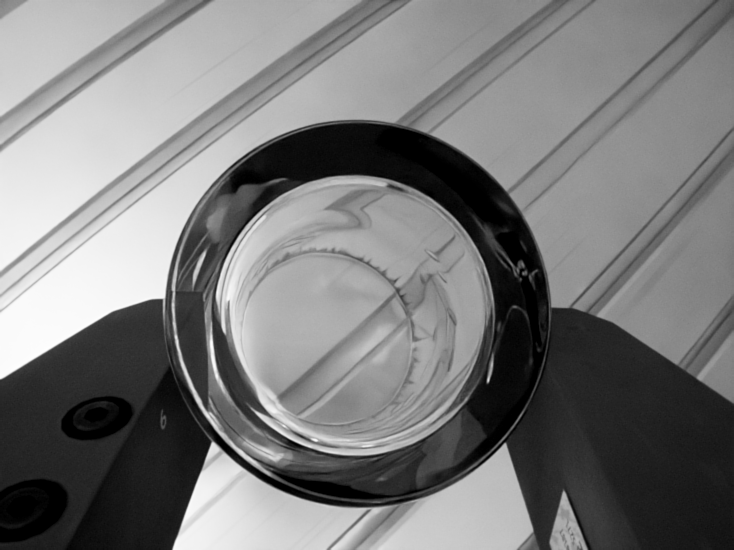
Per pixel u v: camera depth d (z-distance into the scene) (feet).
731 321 0.665
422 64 0.642
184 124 0.587
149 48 0.597
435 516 0.550
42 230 0.544
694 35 0.766
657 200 0.656
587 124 0.706
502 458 0.571
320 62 0.628
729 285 0.651
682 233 0.653
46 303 0.532
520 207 0.670
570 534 0.215
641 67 0.691
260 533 0.523
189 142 0.615
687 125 0.685
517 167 0.635
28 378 0.232
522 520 0.562
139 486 0.210
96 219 0.593
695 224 0.659
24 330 0.524
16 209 0.544
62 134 0.565
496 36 0.665
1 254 0.533
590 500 0.200
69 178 0.558
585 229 0.634
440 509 0.552
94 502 0.172
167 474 0.243
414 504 0.554
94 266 0.546
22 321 0.525
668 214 0.700
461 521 0.553
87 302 0.538
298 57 0.641
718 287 0.648
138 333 0.271
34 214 0.546
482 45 0.659
